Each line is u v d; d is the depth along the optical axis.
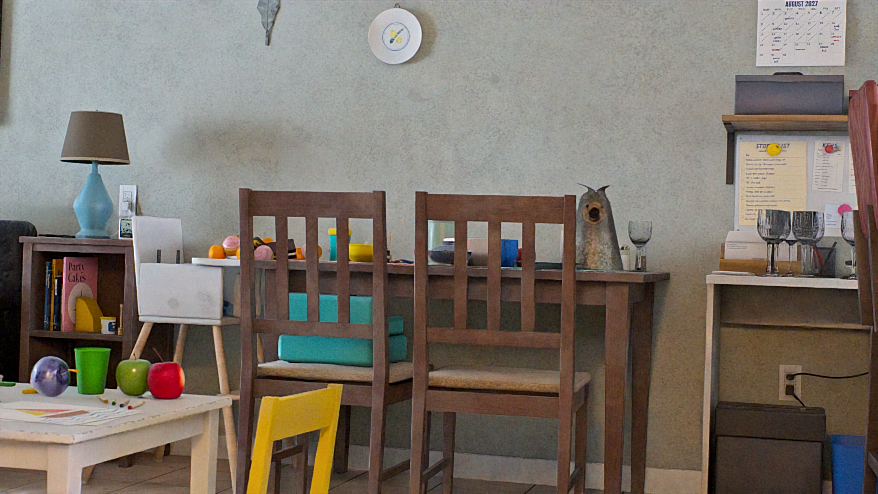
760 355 4.232
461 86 4.520
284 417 2.168
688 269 4.299
